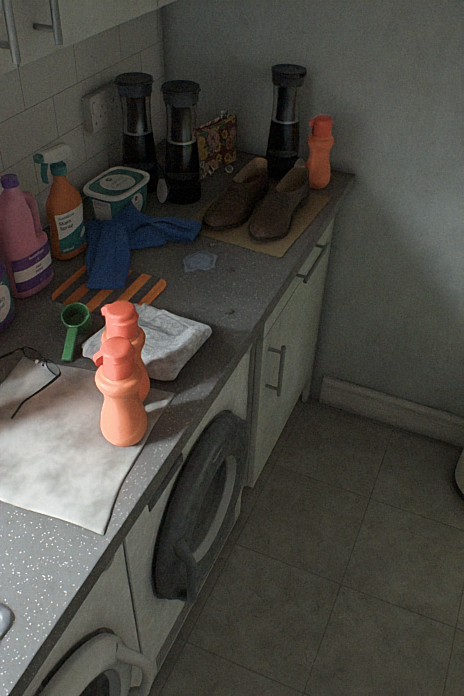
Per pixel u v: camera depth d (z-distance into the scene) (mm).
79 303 1241
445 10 1506
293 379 2037
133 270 1435
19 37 866
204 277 1421
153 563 1367
